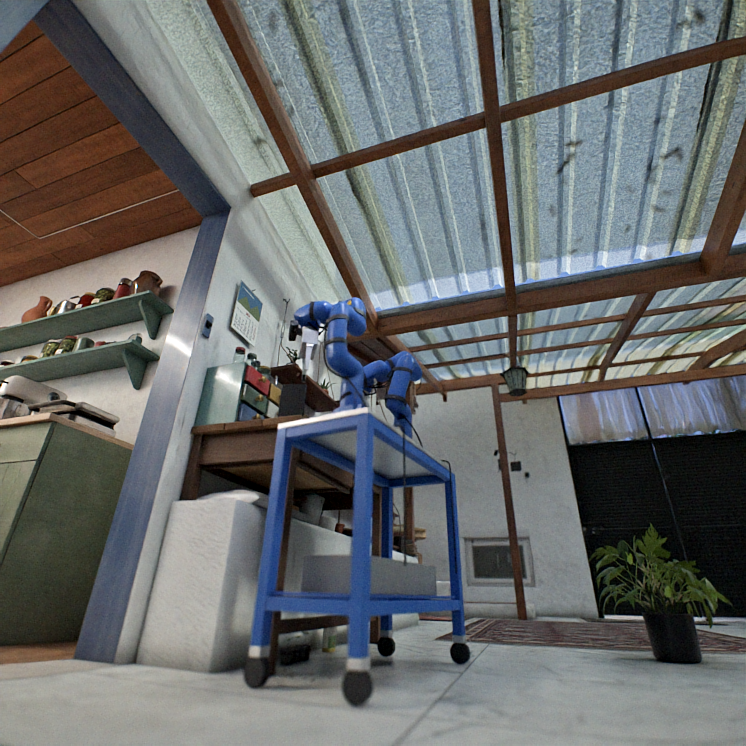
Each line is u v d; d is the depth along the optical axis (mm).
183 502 1484
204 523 1416
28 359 2647
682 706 934
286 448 1319
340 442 1462
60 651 1426
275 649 1219
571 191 2260
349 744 673
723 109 1881
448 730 756
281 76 1915
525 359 4987
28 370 2587
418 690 1065
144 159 2488
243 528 1399
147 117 1741
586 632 2793
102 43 1505
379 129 2074
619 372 5765
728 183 2054
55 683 976
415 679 1201
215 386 1736
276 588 1273
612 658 1685
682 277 2439
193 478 1572
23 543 1569
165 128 1782
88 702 839
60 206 2813
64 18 1425
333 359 1431
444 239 2559
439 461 1665
